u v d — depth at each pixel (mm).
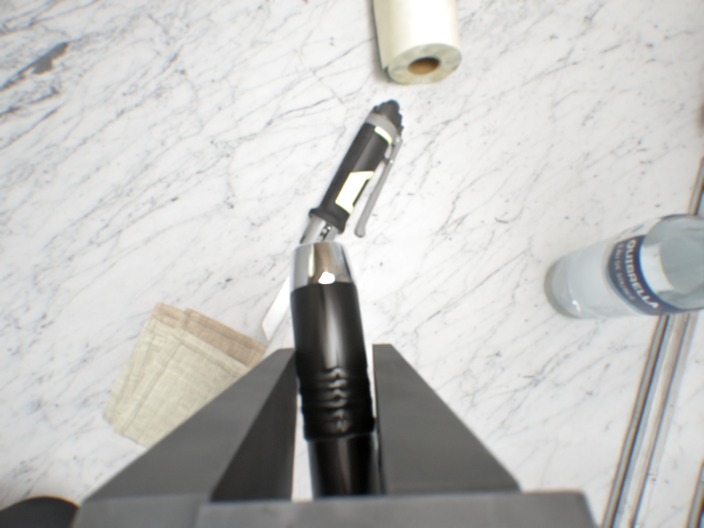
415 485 70
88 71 440
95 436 399
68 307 412
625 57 468
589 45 468
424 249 434
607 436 420
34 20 444
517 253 437
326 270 161
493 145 450
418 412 99
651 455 401
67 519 367
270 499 111
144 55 445
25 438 397
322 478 145
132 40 446
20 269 414
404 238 434
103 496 72
